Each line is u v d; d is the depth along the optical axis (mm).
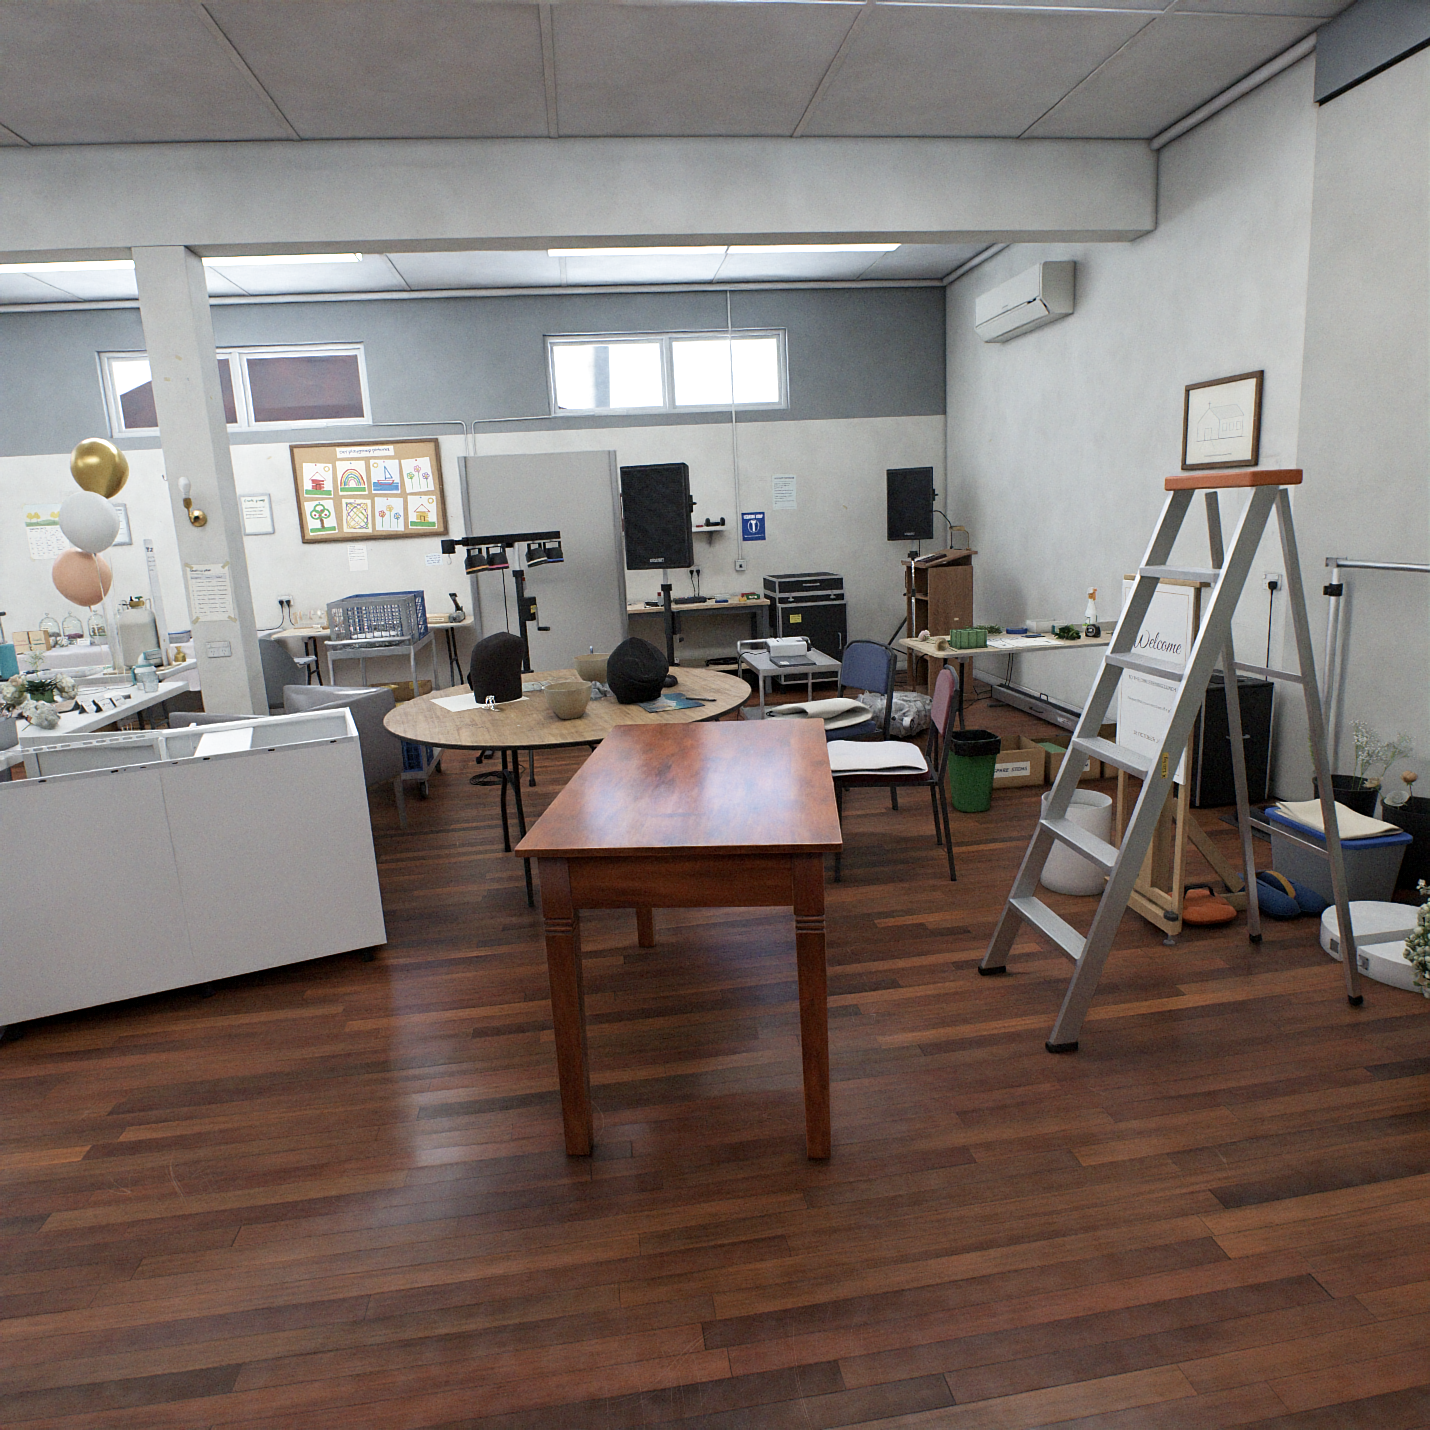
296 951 3047
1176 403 4880
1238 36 3743
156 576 5376
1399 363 3491
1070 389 5917
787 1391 1544
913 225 4747
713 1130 2224
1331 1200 1886
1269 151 4078
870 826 4292
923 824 4280
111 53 3412
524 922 3452
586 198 4512
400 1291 1791
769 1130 2214
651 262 6740
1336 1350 1552
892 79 4012
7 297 6596
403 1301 1767
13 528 7114
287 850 2984
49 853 2706
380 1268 1850
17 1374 1635
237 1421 1532
